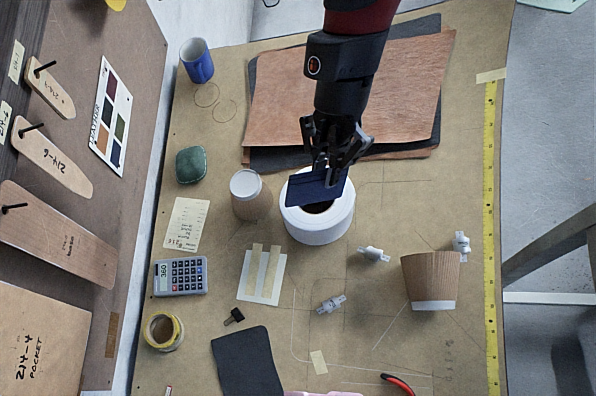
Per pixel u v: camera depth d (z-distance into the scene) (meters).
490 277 0.889
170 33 1.307
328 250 1.017
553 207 1.634
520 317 1.582
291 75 1.155
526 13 1.842
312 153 0.722
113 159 1.001
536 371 1.533
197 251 1.138
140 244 1.175
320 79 0.593
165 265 1.142
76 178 0.781
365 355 0.935
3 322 0.628
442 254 0.841
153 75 1.194
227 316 1.065
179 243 1.163
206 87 1.256
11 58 0.639
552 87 1.740
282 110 1.139
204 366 1.055
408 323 0.921
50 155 0.711
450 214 0.944
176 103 1.281
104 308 0.996
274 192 1.101
